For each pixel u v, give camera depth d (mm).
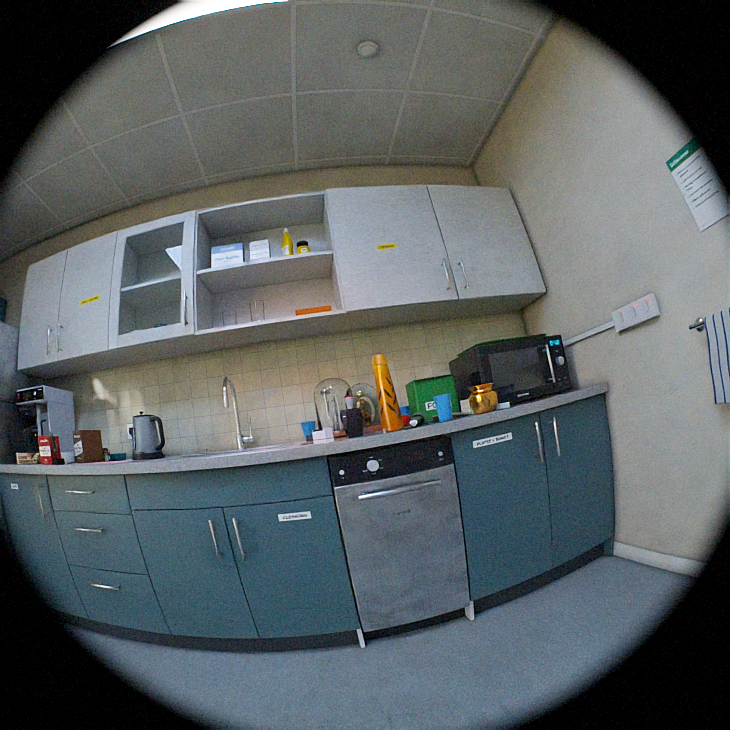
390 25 1078
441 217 1804
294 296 1963
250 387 1851
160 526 1129
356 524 1212
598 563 1278
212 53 1057
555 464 1343
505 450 1332
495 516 1277
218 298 1915
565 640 812
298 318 1636
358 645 1149
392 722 622
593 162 1184
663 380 1056
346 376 1917
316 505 1221
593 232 1339
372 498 1182
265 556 1160
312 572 1166
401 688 807
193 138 1596
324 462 1255
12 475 1036
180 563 1108
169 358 1827
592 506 1324
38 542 993
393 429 1307
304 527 1200
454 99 1623
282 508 1205
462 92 1562
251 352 1886
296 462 1244
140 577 1064
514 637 961
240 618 1088
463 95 1585
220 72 1193
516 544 1260
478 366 1564
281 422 1835
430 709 661
